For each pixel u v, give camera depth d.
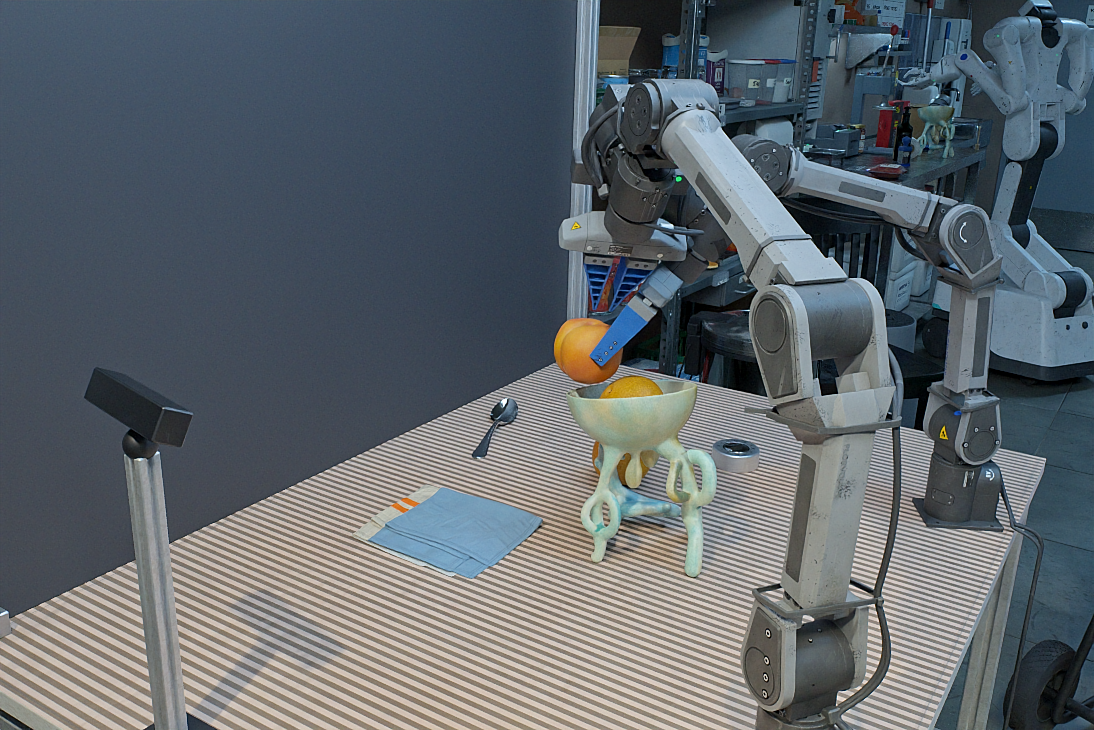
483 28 1.569
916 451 1.586
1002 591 1.613
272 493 1.375
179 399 1.212
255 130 1.231
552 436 1.602
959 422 1.308
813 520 0.764
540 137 1.762
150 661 0.860
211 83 1.164
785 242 0.786
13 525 1.061
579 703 0.970
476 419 1.662
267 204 1.270
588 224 1.047
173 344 1.190
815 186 1.148
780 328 0.745
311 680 0.992
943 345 4.513
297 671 1.005
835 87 5.060
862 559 1.253
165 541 0.831
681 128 0.886
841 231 3.201
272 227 1.284
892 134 4.830
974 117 7.175
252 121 1.225
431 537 1.249
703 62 3.333
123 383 0.791
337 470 1.458
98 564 1.160
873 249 3.223
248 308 1.276
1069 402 4.066
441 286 1.605
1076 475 3.380
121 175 1.090
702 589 1.175
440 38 1.488
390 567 1.202
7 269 1.003
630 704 0.971
